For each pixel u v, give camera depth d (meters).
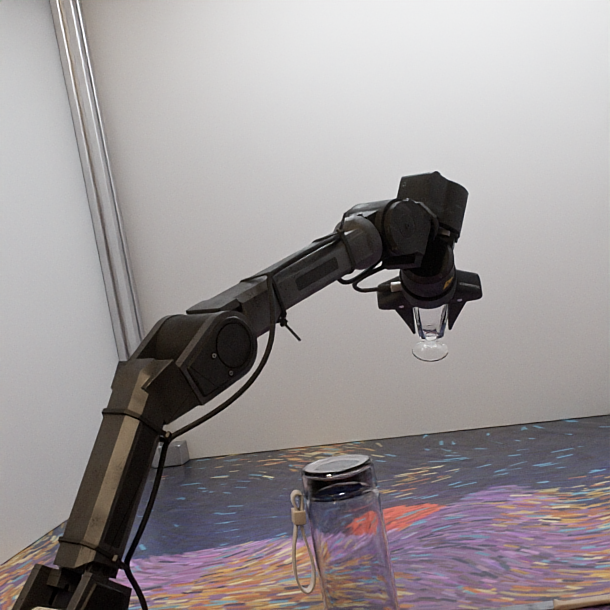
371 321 2.054
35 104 1.990
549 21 1.904
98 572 0.999
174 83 2.086
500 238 1.975
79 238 2.071
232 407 2.147
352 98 2.006
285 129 2.045
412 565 1.416
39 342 1.900
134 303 2.151
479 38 1.936
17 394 1.819
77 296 2.037
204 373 1.060
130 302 2.131
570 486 1.617
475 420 2.031
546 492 1.609
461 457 1.865
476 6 1.930
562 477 1.665
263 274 1.149
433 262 1.325
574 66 1.904
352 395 2.083
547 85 1.919
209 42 2.058
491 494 1.644
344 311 2.065
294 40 2.018
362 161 2.018
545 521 1.491
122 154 2.132
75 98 2.097
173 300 2.147
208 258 2.117
